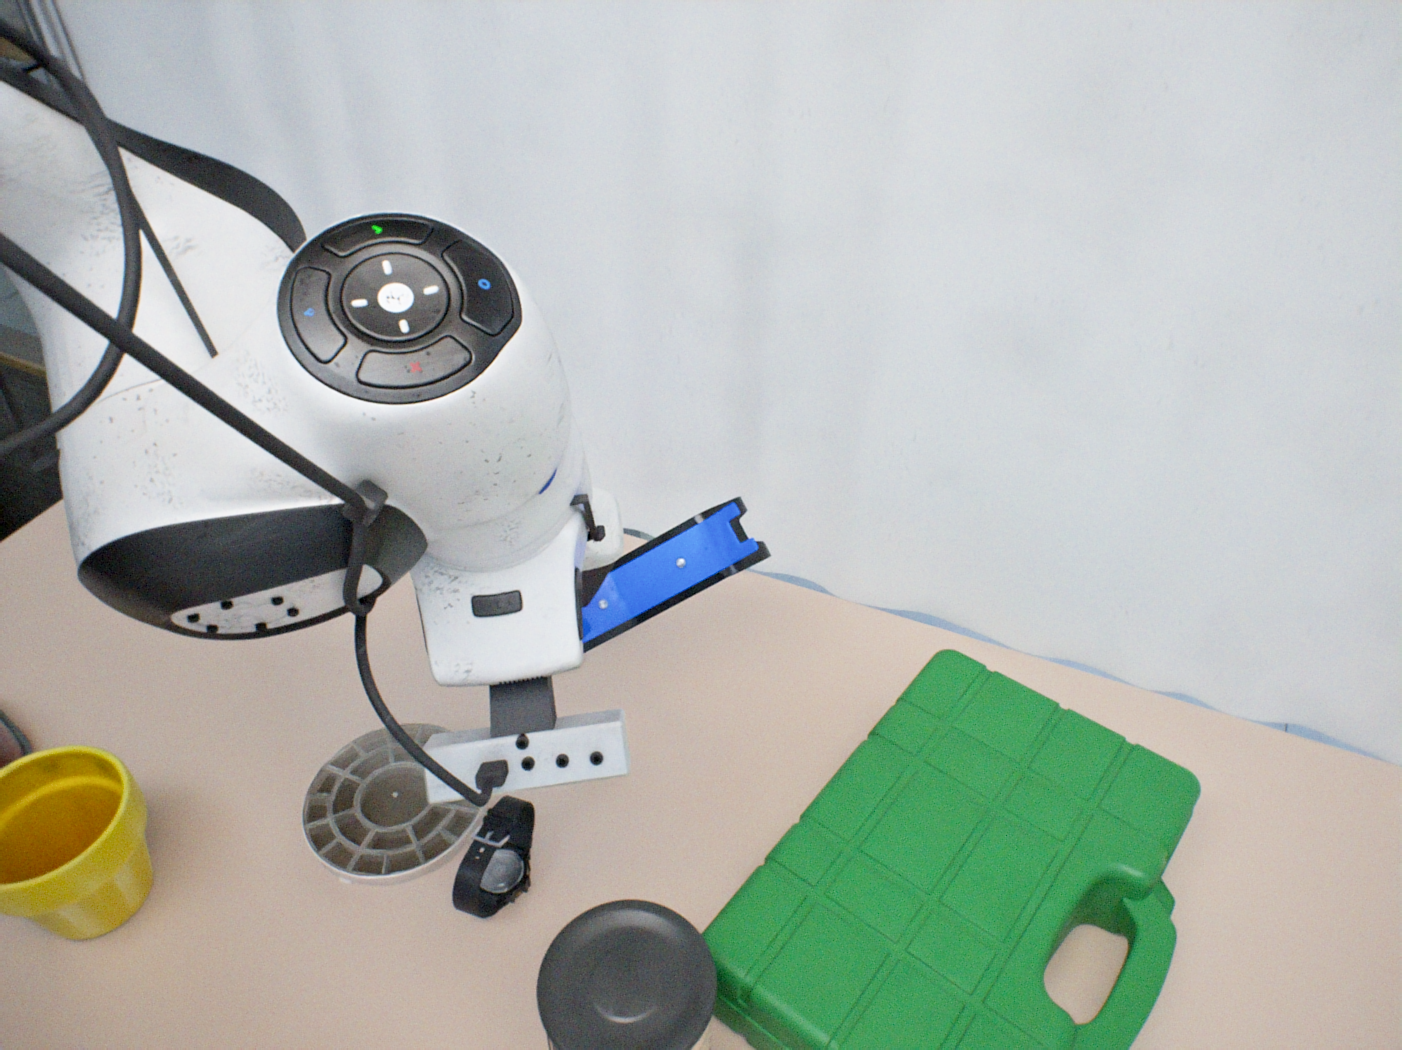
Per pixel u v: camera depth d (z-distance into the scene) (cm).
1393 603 68.6
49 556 94.2
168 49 84.2
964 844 62.9
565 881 68.9
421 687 81.8
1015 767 67.1
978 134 61.2
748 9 62.5
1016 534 77.5
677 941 52.8
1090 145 58.9
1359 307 58.1
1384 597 68.7
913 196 64.6
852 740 77.3
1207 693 79.0
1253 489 67.1
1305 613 70.9
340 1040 61.2
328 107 80.4
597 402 87.3
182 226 35.4
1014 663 82.9
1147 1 53.4
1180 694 580.8
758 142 67.3
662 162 70.9
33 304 36.0
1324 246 56.6
